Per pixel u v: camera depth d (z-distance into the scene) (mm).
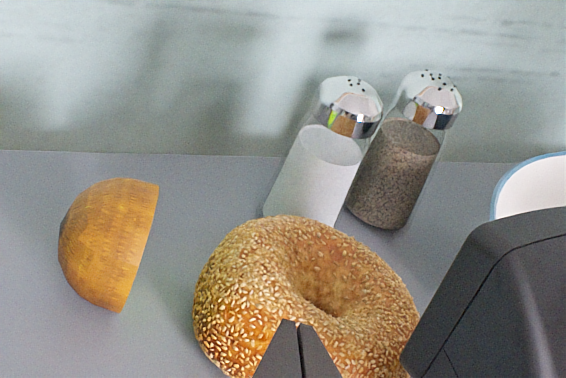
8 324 528
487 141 824
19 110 651
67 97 659
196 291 562
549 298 437
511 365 435
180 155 672
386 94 756
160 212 626
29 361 516
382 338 540
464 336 451
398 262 665
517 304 433
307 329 142
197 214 636
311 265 572
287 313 528
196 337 548
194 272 599
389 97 759
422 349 467
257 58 696
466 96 787
